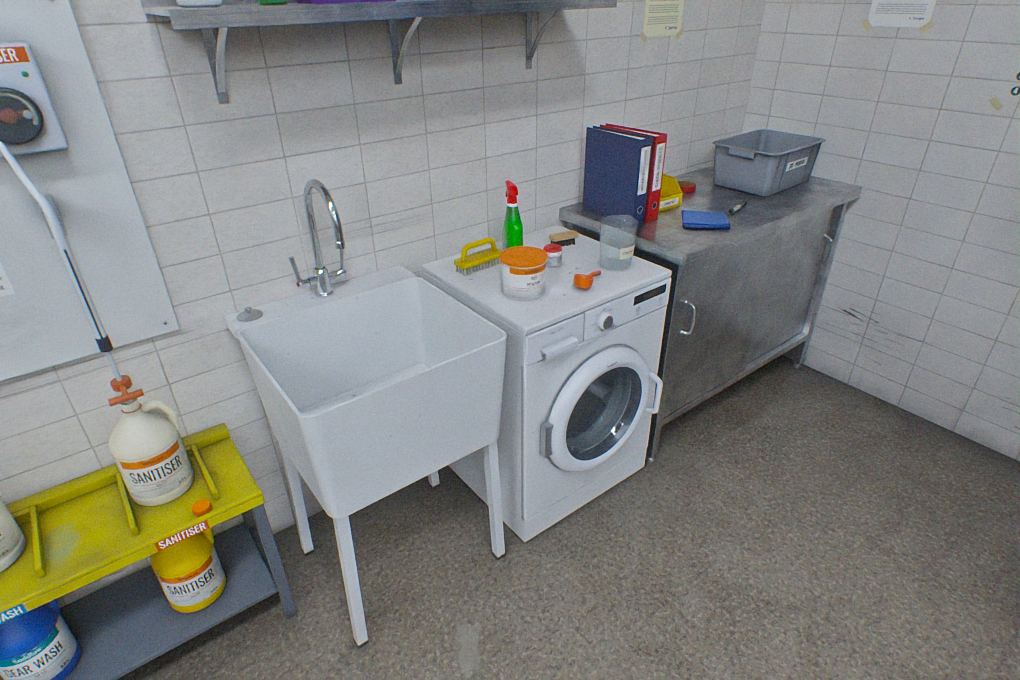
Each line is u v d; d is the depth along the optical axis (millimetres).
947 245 2294
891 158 2351
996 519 2089
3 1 1150
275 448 1950
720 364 2395
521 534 2015
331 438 1322
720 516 2122
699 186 2494
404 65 1699
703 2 2321
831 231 2566
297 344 1706
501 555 1979
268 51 1476
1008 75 1995
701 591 1863
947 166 2213
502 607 1827
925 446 2420
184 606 1653
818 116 2519
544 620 1787
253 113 1511
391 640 1741
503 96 1940
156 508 1530
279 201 1639
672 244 1949
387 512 2165
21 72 1156
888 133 2332
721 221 2091
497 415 1652
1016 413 2290
